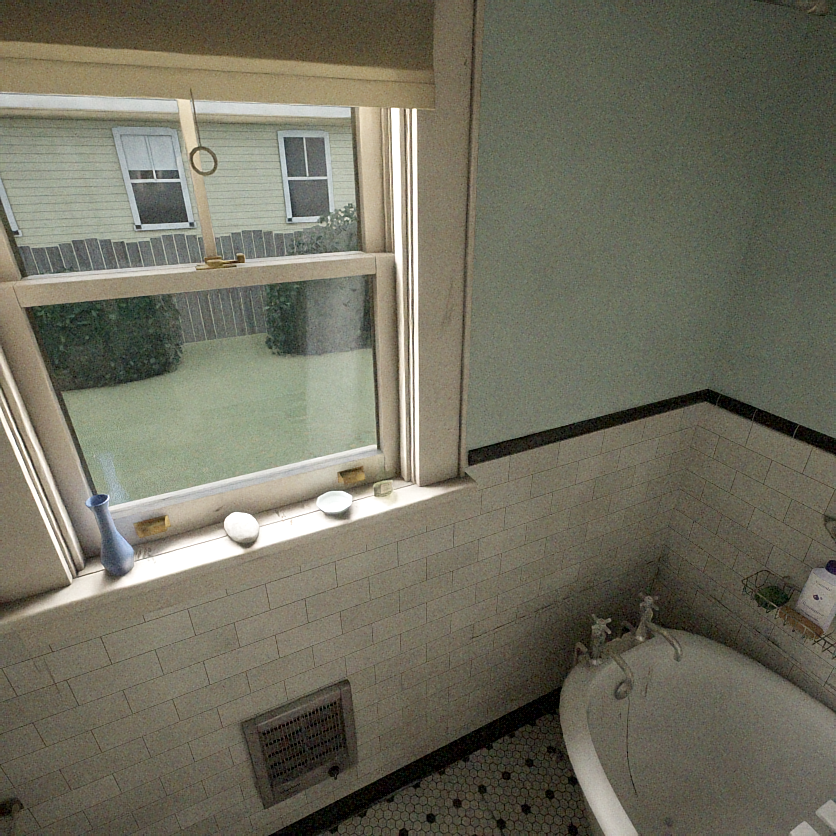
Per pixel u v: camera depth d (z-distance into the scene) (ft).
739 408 4.601
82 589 2.835
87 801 3.638
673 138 3.504
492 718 5.691
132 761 3.669
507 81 2.842
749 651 5.067
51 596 2.790
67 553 2.859
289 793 4.495
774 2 2.336
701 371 4.743
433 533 4.064
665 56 3.214
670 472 5.220
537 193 3.215
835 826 3.649
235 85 2.192
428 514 3.875
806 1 2.386
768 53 3.562
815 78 3.637
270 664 3.872
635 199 3.576
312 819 4.926
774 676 4.528
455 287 3.163
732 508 4.917
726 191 3.932
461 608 4.623
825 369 3.954
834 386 3.922
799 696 4.358
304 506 3.514
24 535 2.648
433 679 4.886
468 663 5.036
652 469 5.054
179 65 2.093
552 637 5.540
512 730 5.934
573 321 3.791
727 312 4.552
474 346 3.488
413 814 5.183
